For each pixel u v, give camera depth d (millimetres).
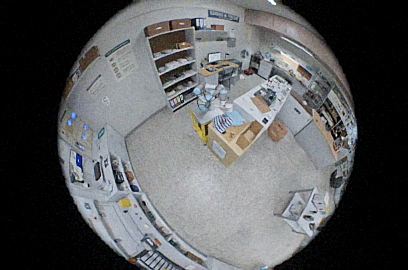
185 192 1465
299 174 1423
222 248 814
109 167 857
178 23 756
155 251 366
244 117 1224
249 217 1164
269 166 1630
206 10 788
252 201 1327
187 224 1144
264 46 2453
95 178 588
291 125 1875
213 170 1662
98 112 996
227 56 2368
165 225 991
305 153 1658
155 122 2202
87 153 648
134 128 2040
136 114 1863
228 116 1143
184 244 794
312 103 2150
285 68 2352
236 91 2714
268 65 2632
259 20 974
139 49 916
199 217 1228
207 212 1279
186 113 2302
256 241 801
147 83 1576
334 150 712
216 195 1437
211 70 1913
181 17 786
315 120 1138
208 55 1867
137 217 739
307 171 1404
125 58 848
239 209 1275
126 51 759
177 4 436
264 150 1805
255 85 2951
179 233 1020
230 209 1290
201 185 1532
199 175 1621
